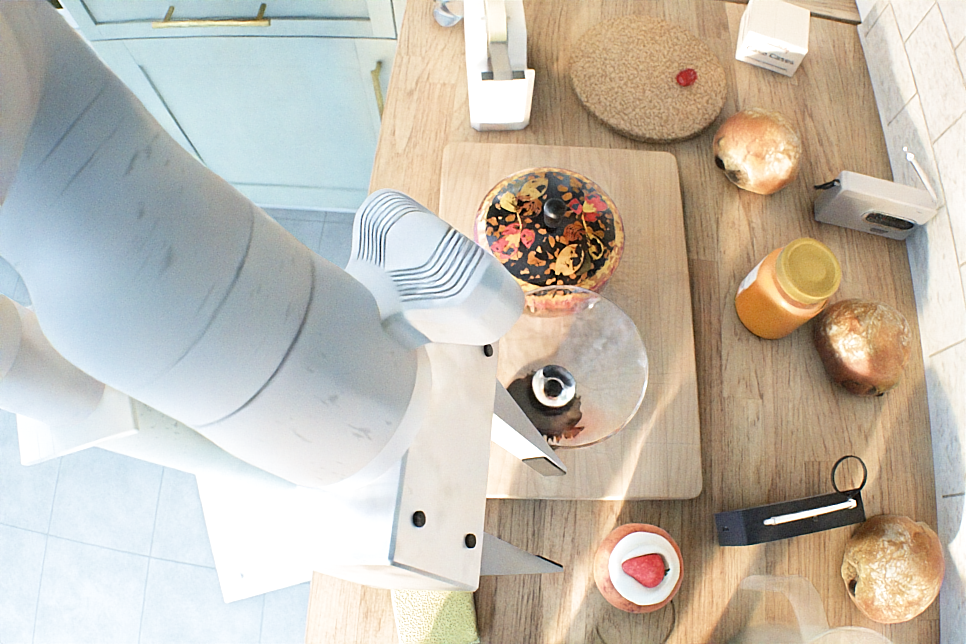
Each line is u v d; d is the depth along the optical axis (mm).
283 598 1354
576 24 758
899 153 693
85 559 1356
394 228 234
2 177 109
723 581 548
